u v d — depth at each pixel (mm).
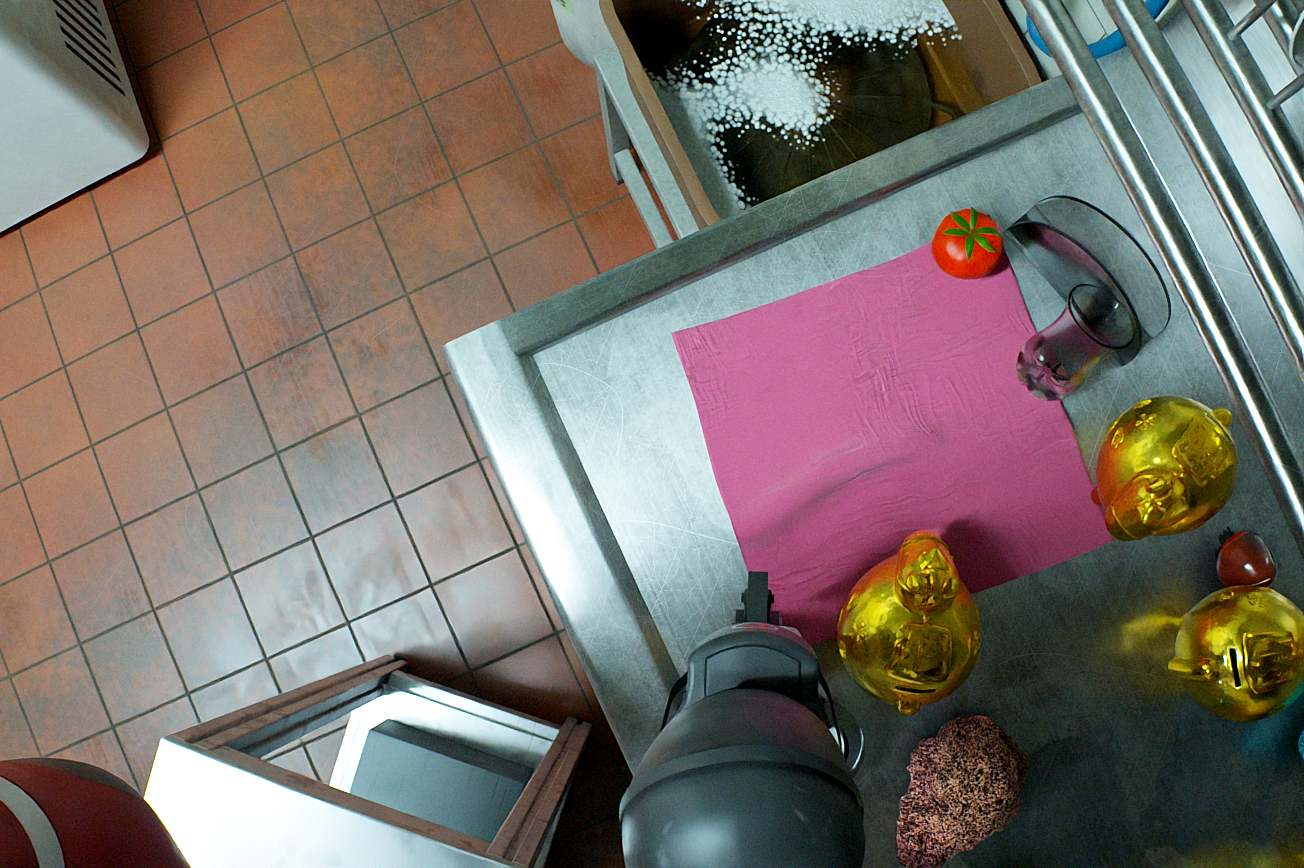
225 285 1778
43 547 1730
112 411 1756
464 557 1720
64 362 1767
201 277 1781
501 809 1430
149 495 1738
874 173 878
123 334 1771
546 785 1226
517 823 1016
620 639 836
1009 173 897
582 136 1800
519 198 1789
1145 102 883
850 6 1222
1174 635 850
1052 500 864
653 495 869
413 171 1797
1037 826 833
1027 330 880
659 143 1304
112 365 1765
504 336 866
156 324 1772
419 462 1739
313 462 1741
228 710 1695
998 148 899
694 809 378
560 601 842
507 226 1783
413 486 1734
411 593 1714
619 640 836
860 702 848
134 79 1827
